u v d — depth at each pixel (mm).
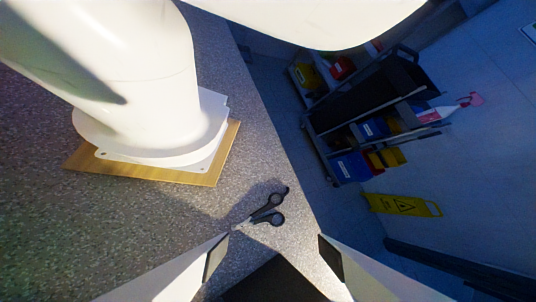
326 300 136
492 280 920
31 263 136
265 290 169
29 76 59
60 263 143
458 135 963
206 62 311
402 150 1249
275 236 238
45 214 150
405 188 1307
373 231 1498
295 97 1773
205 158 219
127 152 129
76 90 64
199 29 339
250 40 1568
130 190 184
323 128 1347
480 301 1605
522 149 787
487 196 929
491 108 833
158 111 92
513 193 847
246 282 191
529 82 724
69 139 178
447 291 1638
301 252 247
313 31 55
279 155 302
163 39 59
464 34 842
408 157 1226
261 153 286
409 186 1277
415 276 1514
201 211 208
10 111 166
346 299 250
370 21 51
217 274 190
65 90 65
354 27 53
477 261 1041
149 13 55
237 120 290
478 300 1618
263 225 237
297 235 255
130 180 188
